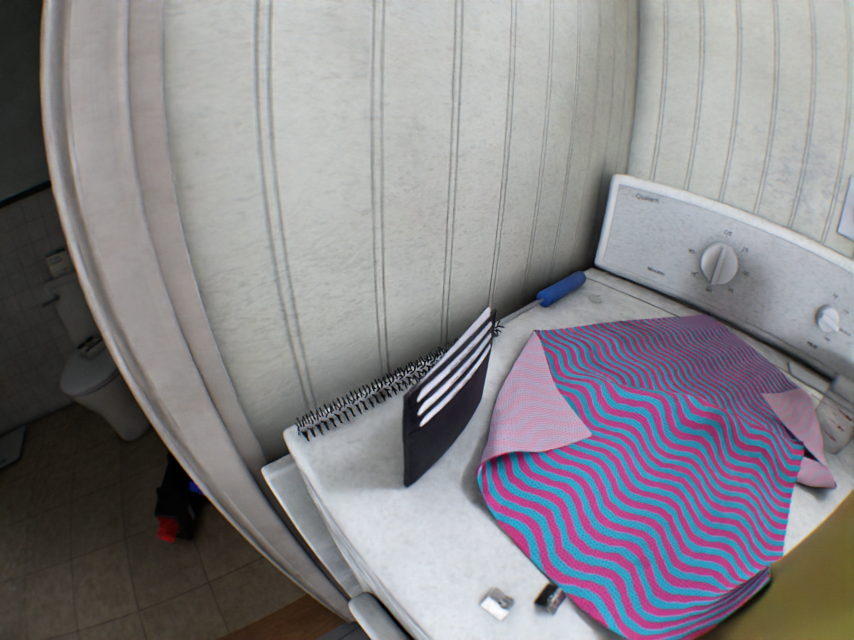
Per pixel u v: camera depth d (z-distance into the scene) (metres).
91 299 0.115
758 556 0.094
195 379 0.168
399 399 0.248
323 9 0.136
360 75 0.175
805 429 0.154
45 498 0.665
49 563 0.456
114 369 0.899
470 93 0.238
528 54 0.259
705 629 0.059
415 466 0.171
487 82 0.244
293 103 0.158
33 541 0.482
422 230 0.270
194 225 0.151
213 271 0.170
